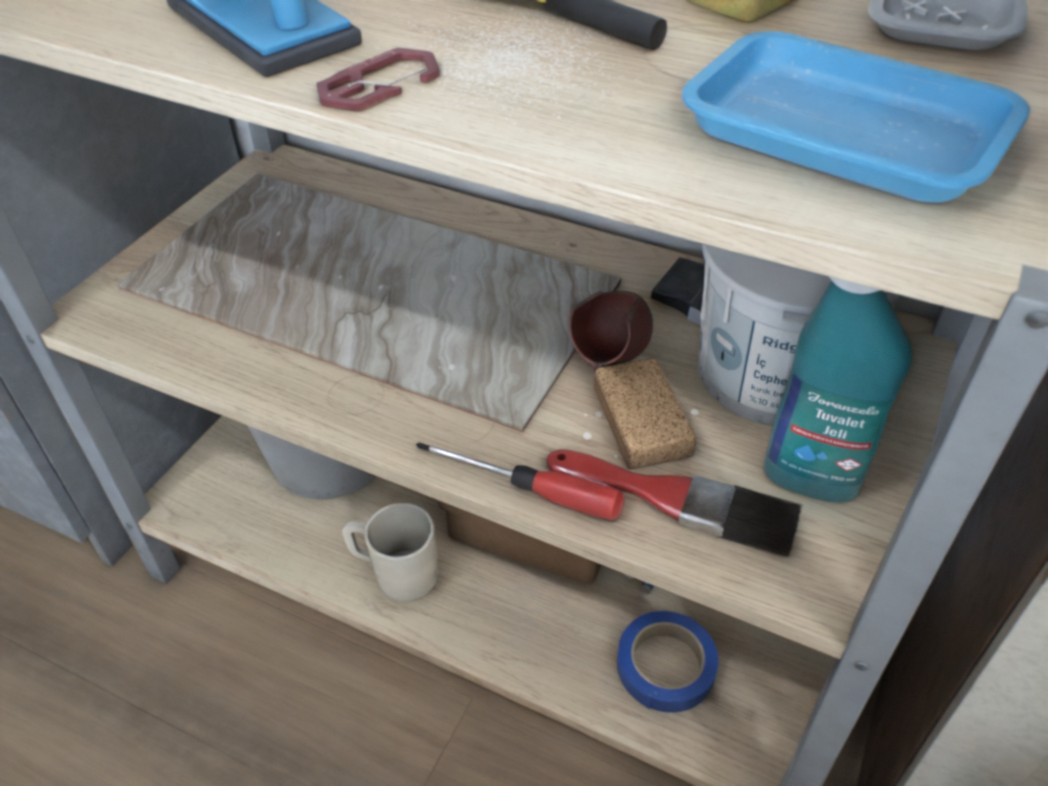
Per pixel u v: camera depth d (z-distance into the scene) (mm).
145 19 698
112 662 1230
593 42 665
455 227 1106
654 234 1090
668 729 1011
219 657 1233
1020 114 537
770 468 818
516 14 699
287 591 1143
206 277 1032
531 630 1097
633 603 1121
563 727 1159
